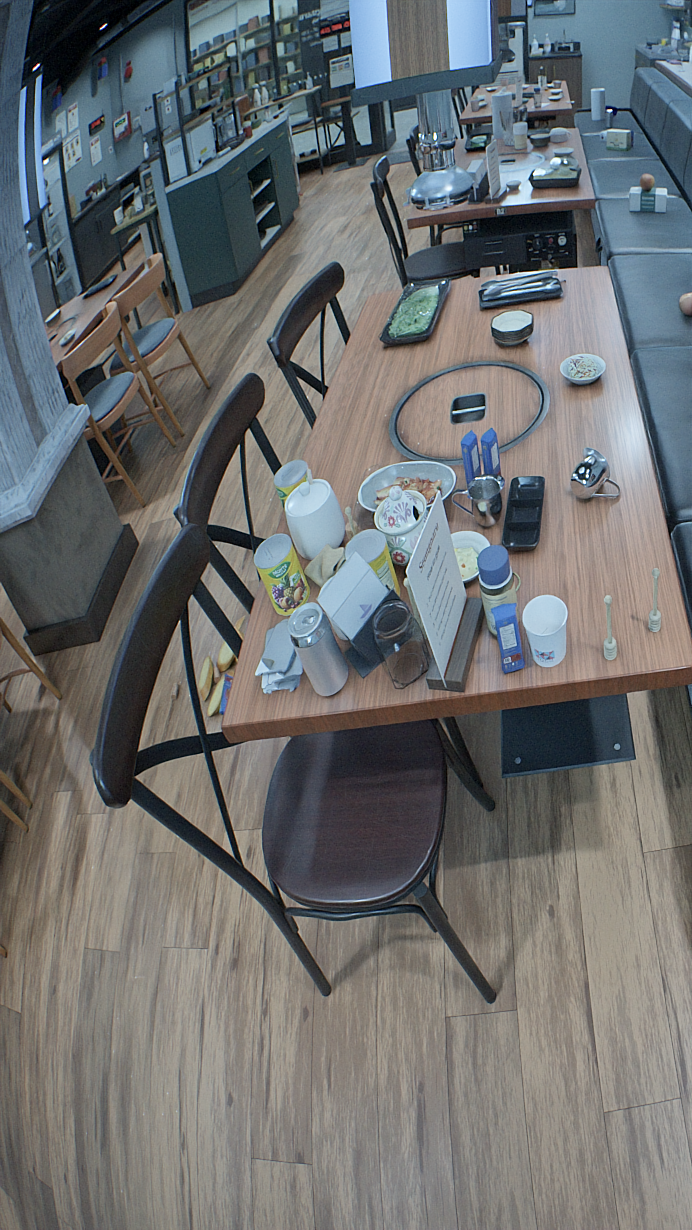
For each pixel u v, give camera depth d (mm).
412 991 1355
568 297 1769
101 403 2020
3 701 1434
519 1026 1339
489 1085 1255
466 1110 1217
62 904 1266
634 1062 1315
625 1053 1326
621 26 5668
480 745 1759
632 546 1156
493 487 1162
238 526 2233
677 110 3441
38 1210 627
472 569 1078
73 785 1496
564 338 1611
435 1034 1305
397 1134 1162
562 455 1304
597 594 1083
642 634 1039
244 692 915
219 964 1304
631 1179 1167
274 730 905
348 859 1063
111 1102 1002
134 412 2791
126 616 1926
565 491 1236
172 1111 1056
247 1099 1132
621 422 1386
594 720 1827
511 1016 1351
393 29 747
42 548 1519
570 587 1089
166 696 1745
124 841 1435
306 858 1052
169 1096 1075
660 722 1846
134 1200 871
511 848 1592
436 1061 1270
